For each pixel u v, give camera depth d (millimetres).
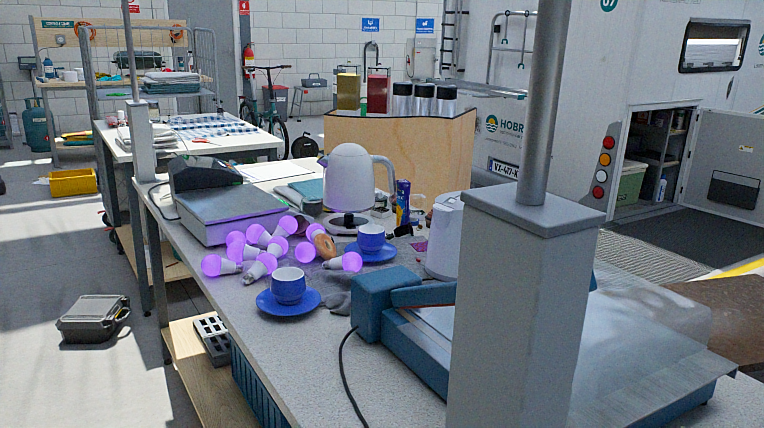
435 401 1029
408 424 969
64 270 3523
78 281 3387
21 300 3150
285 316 1303
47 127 6065
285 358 1145
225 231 1658
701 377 977
